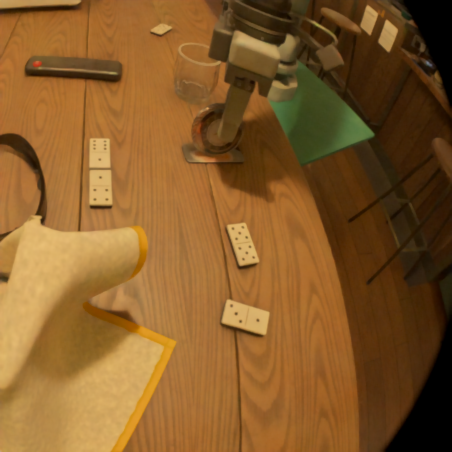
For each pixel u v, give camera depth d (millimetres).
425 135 1223
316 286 304
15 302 181
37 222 214
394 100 1482
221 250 337
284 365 262
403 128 1439
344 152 1794
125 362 279
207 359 275
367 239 1416
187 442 234
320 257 323
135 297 314
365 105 1839
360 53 1764
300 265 320
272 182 386
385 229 1440
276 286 309
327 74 2292
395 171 1569
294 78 734
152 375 270
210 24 644
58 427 223
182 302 309
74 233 208
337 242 1426
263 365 265
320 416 225
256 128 443
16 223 365
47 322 187
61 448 224
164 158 411
